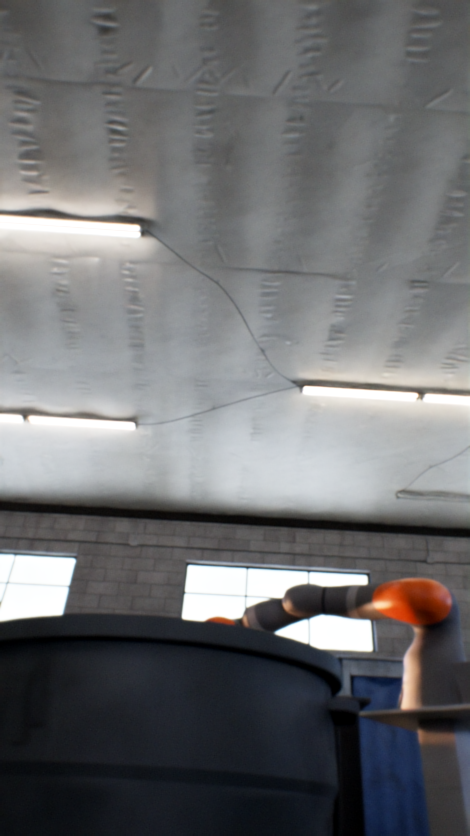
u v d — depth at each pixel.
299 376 6.831
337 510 9.142
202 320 6.227
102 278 5.814
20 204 5.212
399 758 4.610
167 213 5.217
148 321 6.238
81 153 4.820
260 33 4.018
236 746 0.811
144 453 8.143
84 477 8.640
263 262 5.620
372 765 4.571
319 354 6.543
